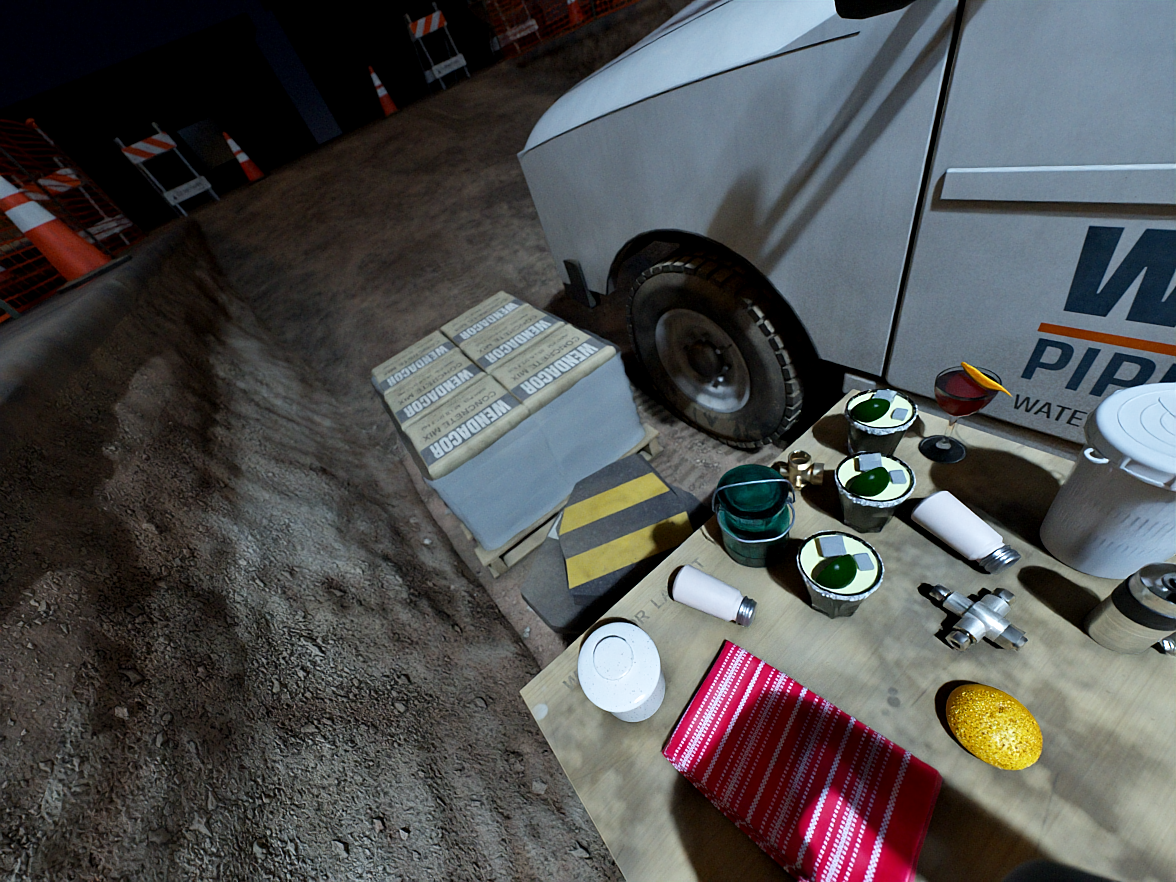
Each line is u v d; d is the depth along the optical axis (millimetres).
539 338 1805
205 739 741
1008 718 430
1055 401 810
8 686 588
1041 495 589
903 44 684
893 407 651
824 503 684
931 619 535
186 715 747
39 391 1047
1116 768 409
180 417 1535
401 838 827
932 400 1010
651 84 1098
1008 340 810
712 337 1578
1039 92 604
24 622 661
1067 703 449
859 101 771
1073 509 489
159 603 890
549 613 1370
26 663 623
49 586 731
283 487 1684
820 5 772
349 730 962
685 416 1969
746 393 1541
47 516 870
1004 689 471
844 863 416
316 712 961
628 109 1175
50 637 672
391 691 1113
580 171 1490
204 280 3571
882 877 401
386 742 985
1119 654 460
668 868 463
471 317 2185
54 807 530
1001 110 642
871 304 977
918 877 404
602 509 1454
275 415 2235
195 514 1190
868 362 1071
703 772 494
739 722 520
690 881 451
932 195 767
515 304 2114
